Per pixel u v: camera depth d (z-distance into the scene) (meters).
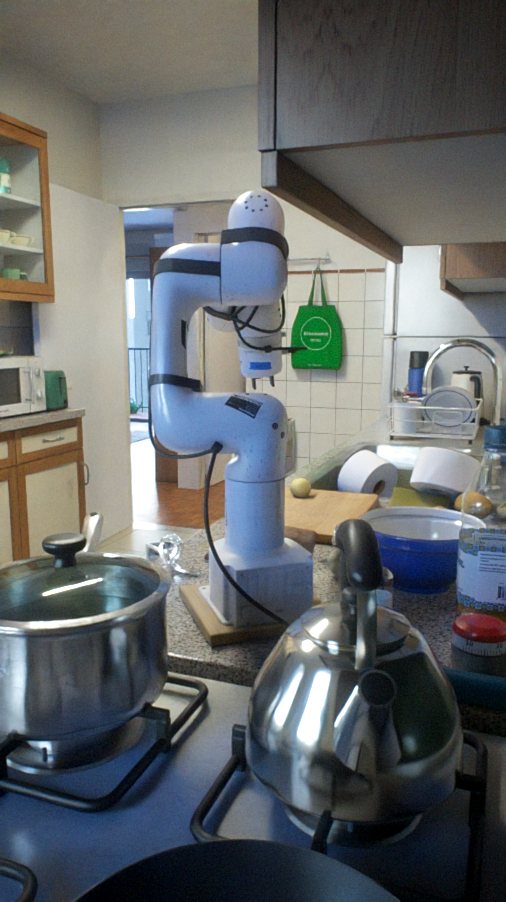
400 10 0.606
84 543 0.645
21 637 0.565
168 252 0.887
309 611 0.569
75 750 0.639
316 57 0.637
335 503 1.447
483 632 0.734
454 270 2.218
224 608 0.861
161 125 4.005
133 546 4.134
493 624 0.748
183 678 0.745
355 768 0.473
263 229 0.886
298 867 0.411
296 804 0.501
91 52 3.363
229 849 0.419
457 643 0.751
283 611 0.863
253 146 3.837
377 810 0.485
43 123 3.663
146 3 2.863
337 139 0.642
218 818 0.555
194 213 5.257
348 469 1.711
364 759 0.469
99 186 4.175
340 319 3.826
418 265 3.025
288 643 0.544
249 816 0.557
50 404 3.274
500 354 2.968
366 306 3.765
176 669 0.809
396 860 0.512
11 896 0.479
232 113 3.847
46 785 0.595
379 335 3.766
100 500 4.159
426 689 0.512
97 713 0.590
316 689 0.504
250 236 0.882
